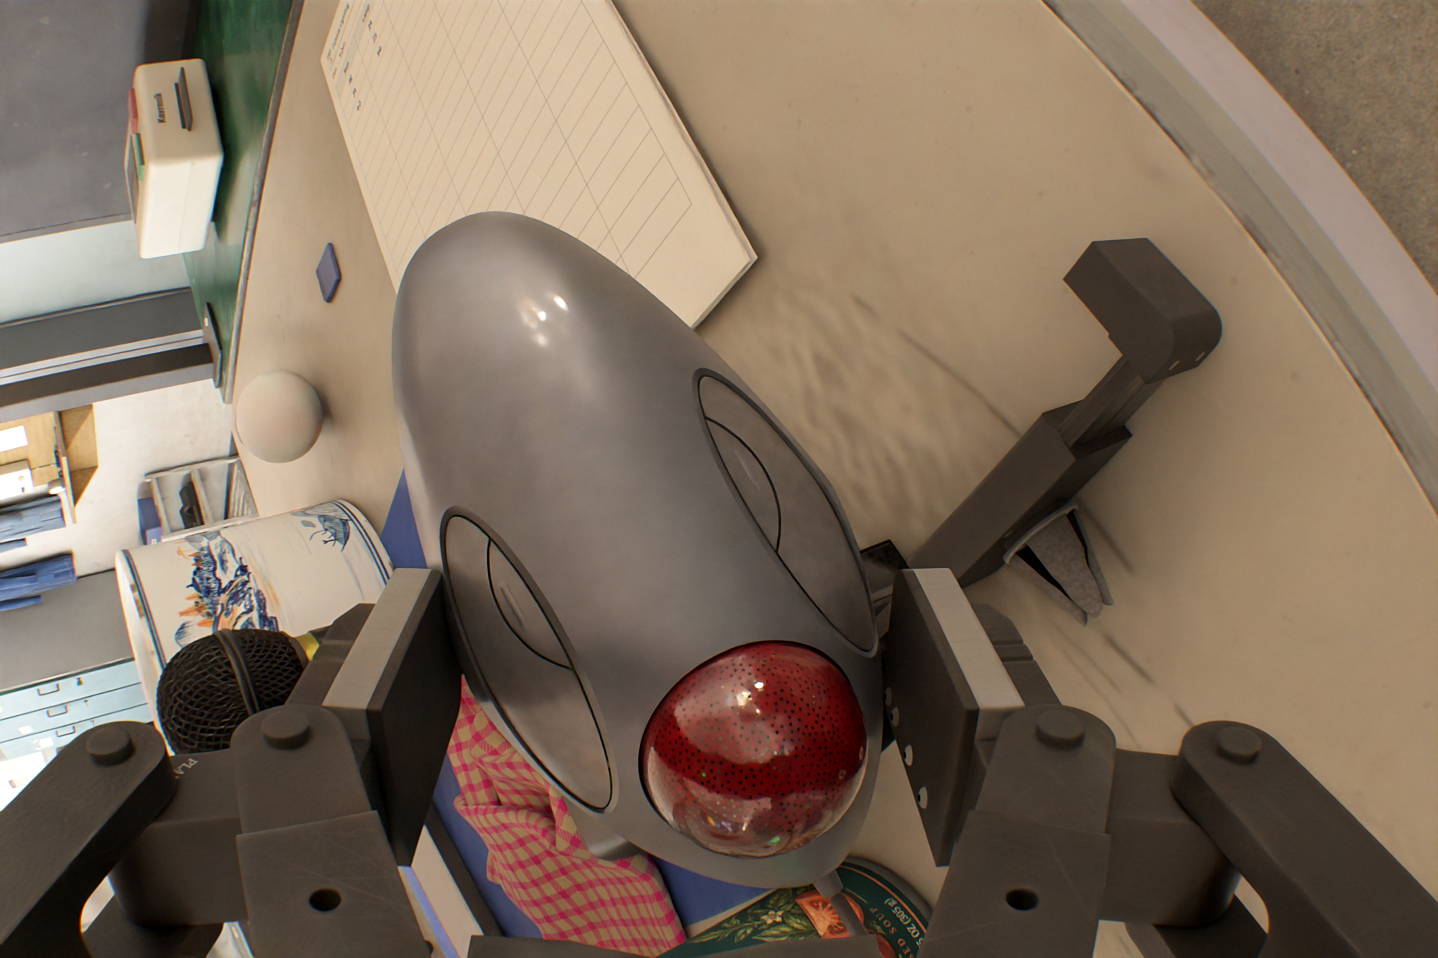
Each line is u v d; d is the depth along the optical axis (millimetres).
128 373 795
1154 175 178
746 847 112
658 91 285
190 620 472
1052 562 194
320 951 58
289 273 615
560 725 121
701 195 278
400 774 104
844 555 132
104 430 3288
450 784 559
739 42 261
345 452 582
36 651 3664
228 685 284
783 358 274
